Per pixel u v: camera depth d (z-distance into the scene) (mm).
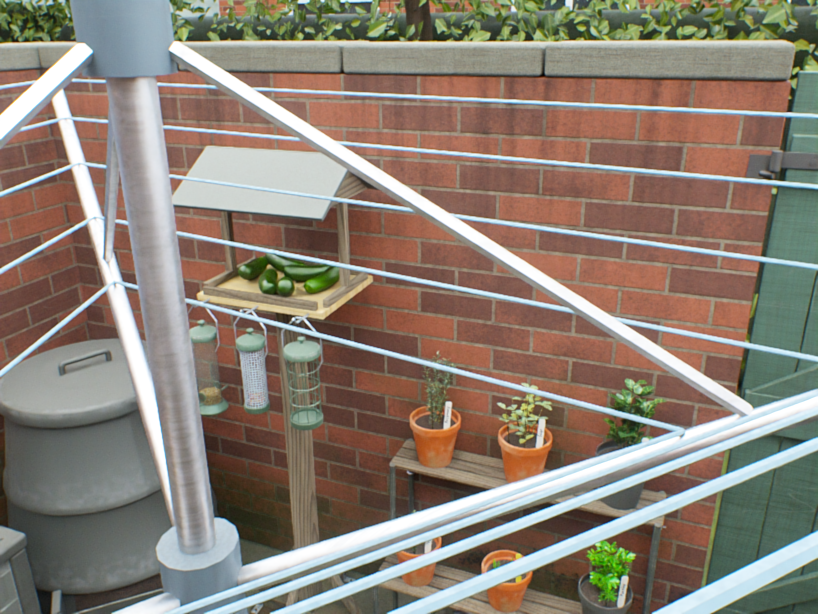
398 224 2053
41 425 1975
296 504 2222
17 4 4649
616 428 1926
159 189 490
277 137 939
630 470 556
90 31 436
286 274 1969
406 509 2408
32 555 2110
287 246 2224
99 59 441
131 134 470
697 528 2028
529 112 1807
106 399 2025
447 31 3728
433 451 2093
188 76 2147
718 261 1759
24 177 2345
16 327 2391
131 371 798
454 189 1953
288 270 1964
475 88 1837
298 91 980
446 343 2129
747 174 1665
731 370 1839
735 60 1593
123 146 475
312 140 477
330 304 1821
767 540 1989
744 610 2069
